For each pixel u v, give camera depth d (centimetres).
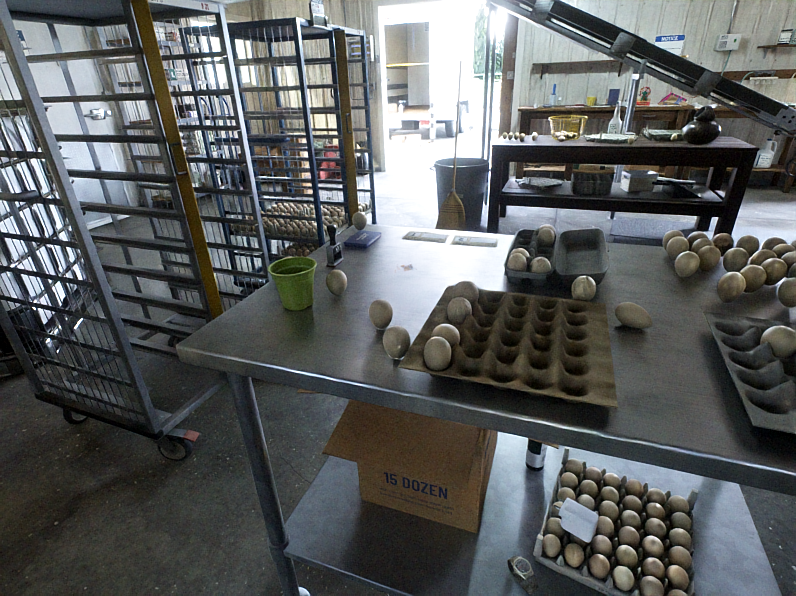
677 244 99.0
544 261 90.7
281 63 232.4
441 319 77.1
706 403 59.0
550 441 58.1
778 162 502.4
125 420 157.2
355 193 254.0
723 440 53.1
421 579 97.6
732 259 92.3
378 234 124.1
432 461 85.8
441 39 902.3
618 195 351.3
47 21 158.1
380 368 68.7
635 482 111.3
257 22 194.1
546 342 70.6
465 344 69.7
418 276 100.0
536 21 356.3
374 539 106.5
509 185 394.6
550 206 363.7
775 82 467.7
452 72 1013.7
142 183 200.4
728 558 99.5
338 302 89.6
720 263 100.9
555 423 56.9
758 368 63.1
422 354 67.7
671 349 70.7
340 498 117.3
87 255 122.0
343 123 238.3
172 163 138.3
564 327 73.3
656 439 53.6
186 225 152.9
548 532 103.0
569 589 94.7
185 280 164.2
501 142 367.1
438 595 94.5
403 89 1240.1
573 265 99.9
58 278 136.3
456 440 89.0
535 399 60.9
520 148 351.7
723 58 482.4
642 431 54.8
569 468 117.9
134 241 165.6
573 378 61.4
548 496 115.7
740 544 102.4
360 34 243.8
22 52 101.5
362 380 66.1
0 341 212.5
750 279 83.7
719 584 94.6
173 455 164.3
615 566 96.2
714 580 95.4
